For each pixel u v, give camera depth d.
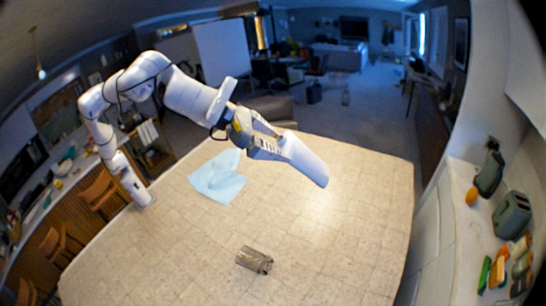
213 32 2.554
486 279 0.194
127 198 1.973
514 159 0.366
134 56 3.652
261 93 4.382
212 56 2.711
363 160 0.939
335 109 3.275
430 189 0.970
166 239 0.733
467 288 0.252
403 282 0.833
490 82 0.380
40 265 0.805
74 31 1.269
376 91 3.793
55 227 1.109
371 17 5.754
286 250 0.644
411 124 2.595
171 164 2.689
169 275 0.596
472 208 0.482
